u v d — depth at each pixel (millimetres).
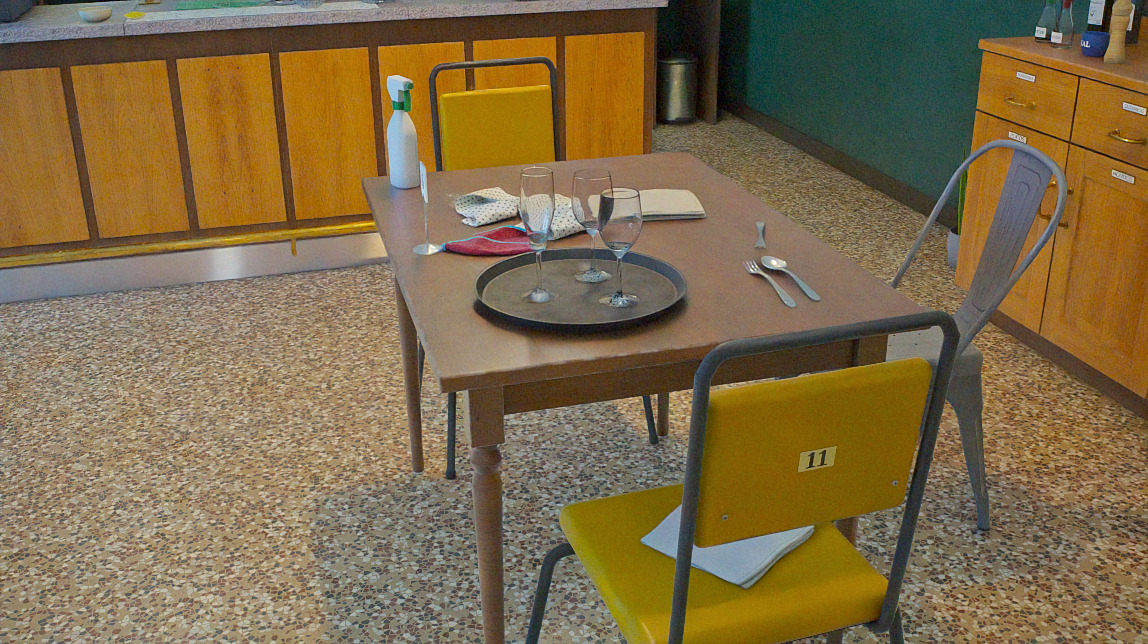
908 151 4779
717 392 1288
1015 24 3996
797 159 5571
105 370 3377
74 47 3674
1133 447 2870
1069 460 2815
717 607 1548
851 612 1558
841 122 5311
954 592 2322
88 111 3748
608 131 4281
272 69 3874
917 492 1449
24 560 2460
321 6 3890
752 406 1289
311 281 4061
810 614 1541
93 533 2559
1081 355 3142
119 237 3942
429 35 3977
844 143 5307
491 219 2230
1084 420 3011
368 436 2979
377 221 2276
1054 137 3159
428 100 4050
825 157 5491
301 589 2360
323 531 2563
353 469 2821
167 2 4098
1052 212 3193
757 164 5489
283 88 3896
